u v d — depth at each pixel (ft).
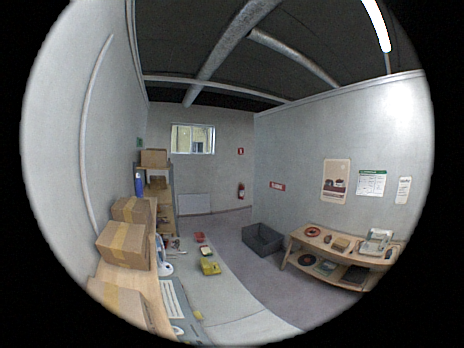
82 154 0.975
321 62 6.536
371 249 1.283
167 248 3.329
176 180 11.375
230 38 3.657
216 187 12.824
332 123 4.859
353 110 3.844
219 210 12.774
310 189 5.691
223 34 3.632
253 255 6.184
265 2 2.061
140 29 4.131
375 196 2.525
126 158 3.328
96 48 0.898
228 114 13.767
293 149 6.968
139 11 3.006
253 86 11.569
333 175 4.644
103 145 1.763
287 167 7.269
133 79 3.283
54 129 0.455
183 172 11.686
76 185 0.798
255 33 3.504
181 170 11.628
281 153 7.775
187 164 11.883
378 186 2.506
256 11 2.425
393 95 1.892
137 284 0.595
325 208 4.685
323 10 2.703
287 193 7.037
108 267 0.602
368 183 2.987
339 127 4.529
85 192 0.933
